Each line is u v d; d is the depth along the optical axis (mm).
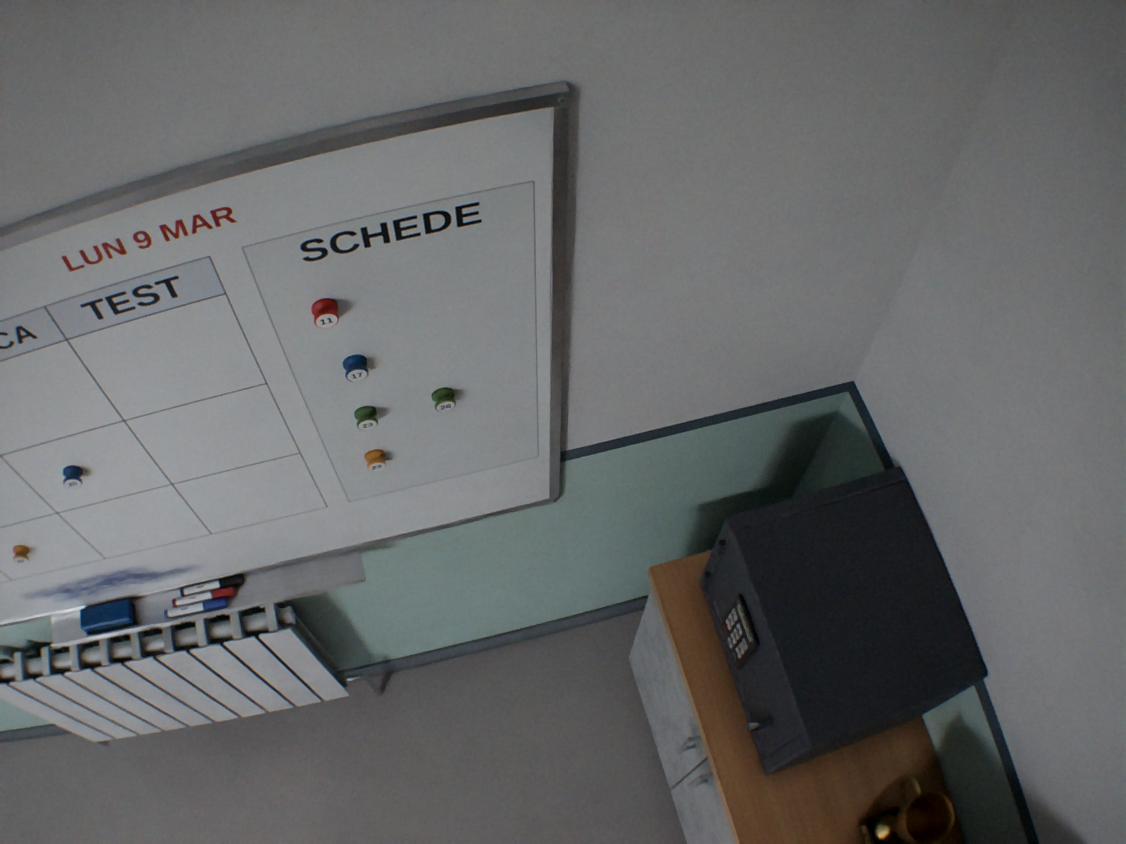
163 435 1213
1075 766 1133
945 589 1456
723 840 1759
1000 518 1281
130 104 752
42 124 728
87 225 844
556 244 1102
